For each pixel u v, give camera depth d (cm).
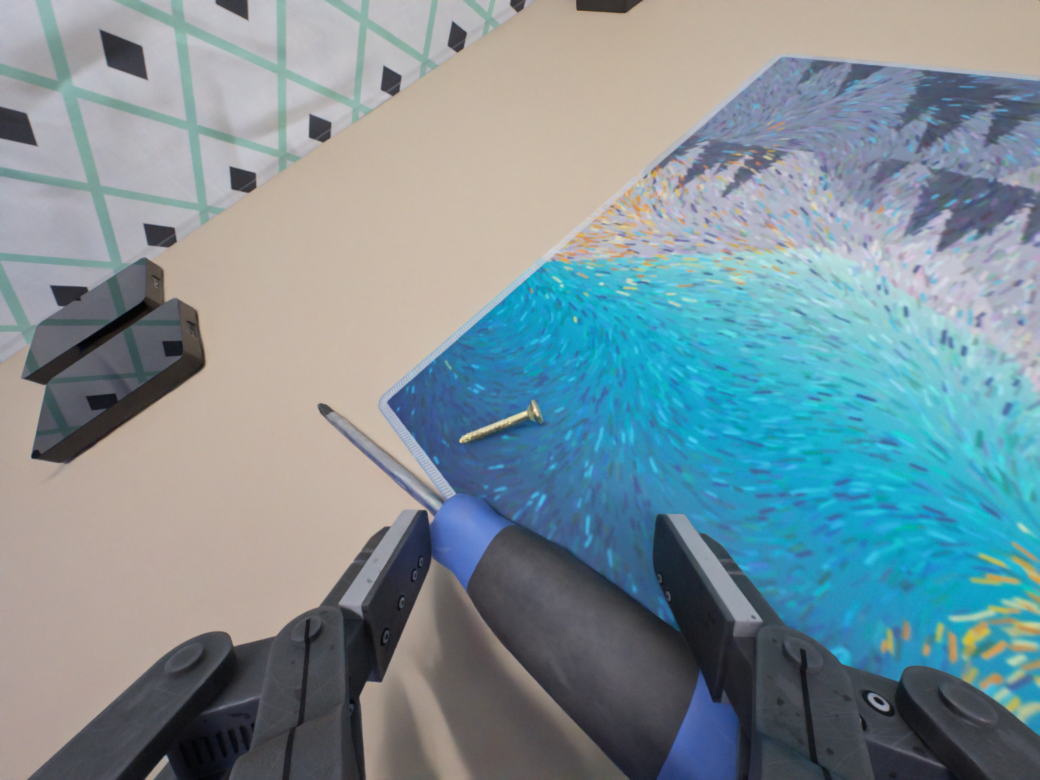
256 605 13.5
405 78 35.4
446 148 27.3
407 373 17.0
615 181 20.2
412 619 11.9
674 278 15.7
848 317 12.9
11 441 23.3
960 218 13.6
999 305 11.7
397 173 27.4
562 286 17.1
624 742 6.9
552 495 12.5
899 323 12.3
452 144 27.4
